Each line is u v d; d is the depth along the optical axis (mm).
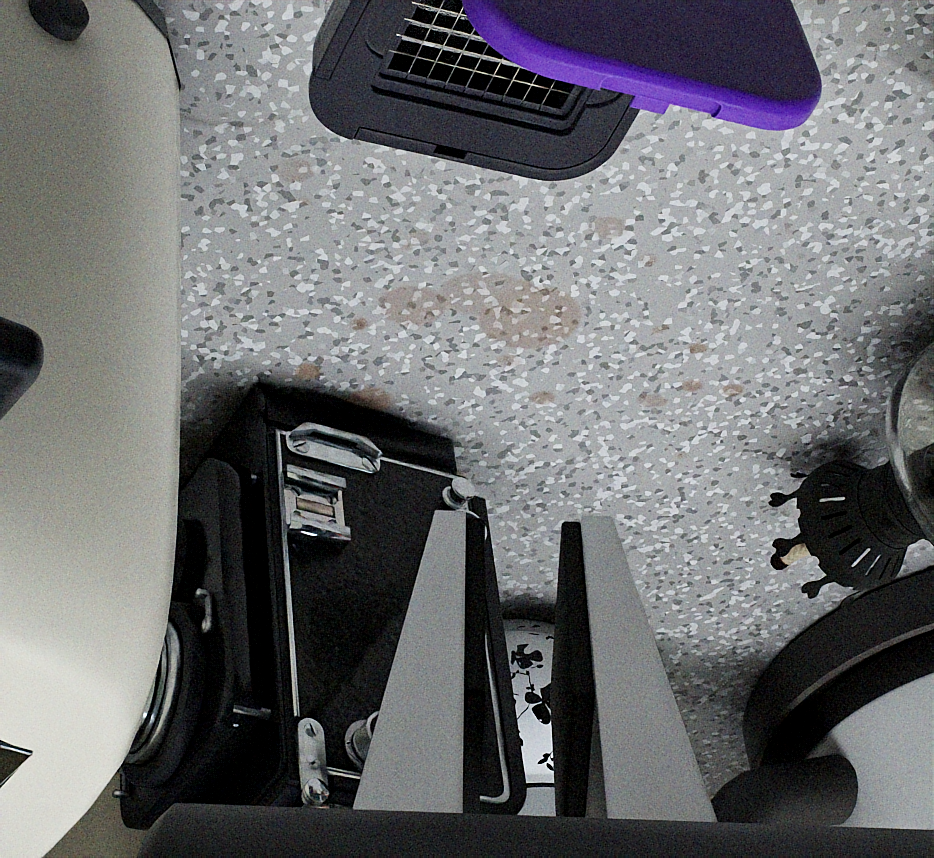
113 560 394
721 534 703
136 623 397
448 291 598
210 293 588
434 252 585
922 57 548
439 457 641
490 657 593
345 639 570
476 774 200
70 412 401
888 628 725
